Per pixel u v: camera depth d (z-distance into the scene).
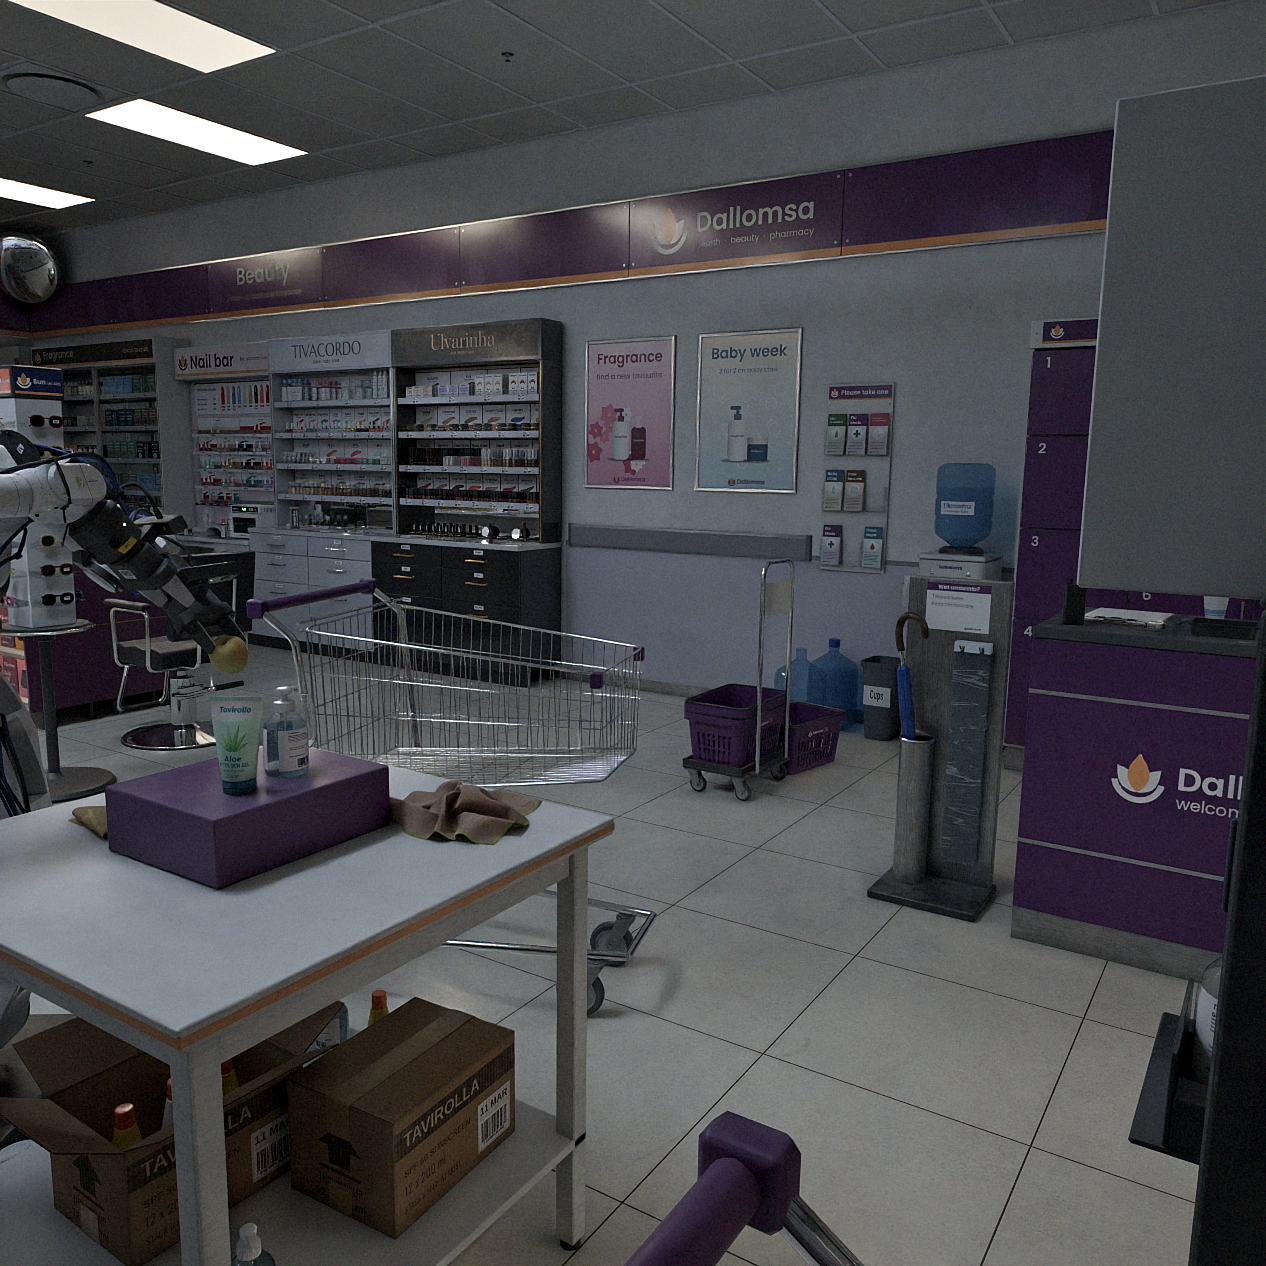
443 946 2.597
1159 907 2.823
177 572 1.860
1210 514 0.506
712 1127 0.529
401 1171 1.532
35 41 4.931
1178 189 0.496
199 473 8.388
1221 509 0.503
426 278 6.857
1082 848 2.913
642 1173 2.013
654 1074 2.342
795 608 5.740
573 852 1.628
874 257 5.261
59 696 5.259
